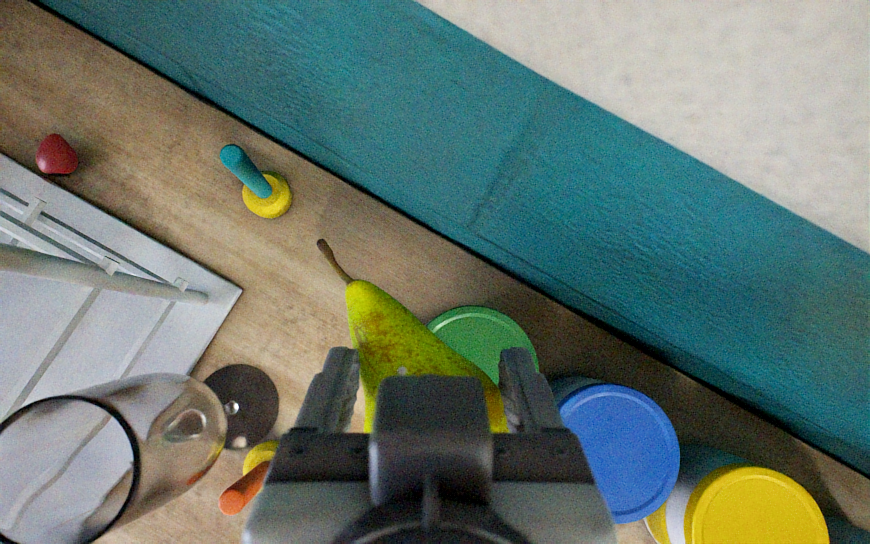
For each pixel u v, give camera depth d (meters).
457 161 0.279
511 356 0.212
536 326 0.438
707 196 0.186
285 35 0.250
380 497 0.123
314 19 0.220
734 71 0.131
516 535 0.116
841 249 0.175
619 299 0.354
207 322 0.420
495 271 0.442
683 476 0.381
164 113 0.445
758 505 0.353
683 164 0.176
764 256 0.204
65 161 0.417
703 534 0.349
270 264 0.434
